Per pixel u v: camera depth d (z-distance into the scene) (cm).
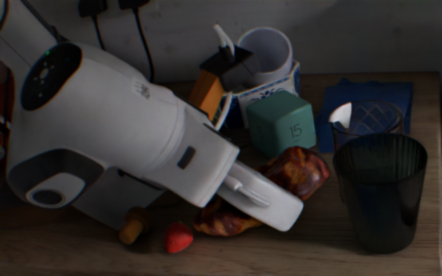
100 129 47.0
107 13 89.4
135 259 66.3
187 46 94.9
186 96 94.4
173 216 71.8
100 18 90.0
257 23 92.1
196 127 53.7
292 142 78.3
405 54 94.9
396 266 64.2
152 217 71.9
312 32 92.9
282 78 84.1
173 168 53.5
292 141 78.2
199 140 53.4
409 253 65.5
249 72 58.8
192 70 97.9
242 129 85.6
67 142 47.2
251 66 58.6
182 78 99.0
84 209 72.8
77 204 73.4
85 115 45.3
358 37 93.3
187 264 65.5
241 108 82.8
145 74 98.5
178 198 73.7
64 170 48.4
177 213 72.2
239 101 81.9
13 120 50.7
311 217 70.6
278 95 79.5
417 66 96.2
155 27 92.5
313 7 90.1
